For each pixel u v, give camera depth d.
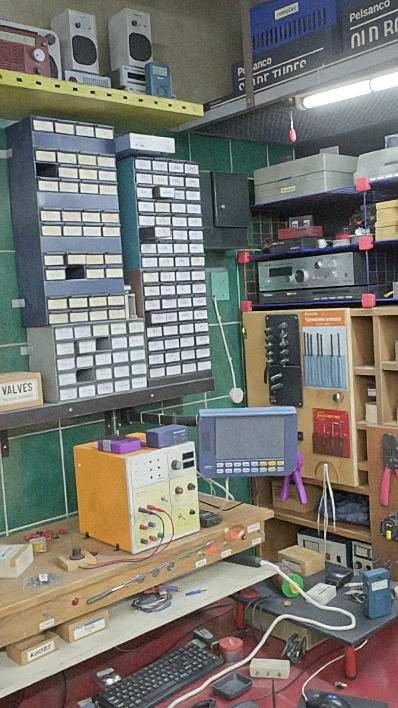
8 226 2.037
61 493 2.168
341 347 2.290
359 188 2.188
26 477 2.089
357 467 2.318
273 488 2.693
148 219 2.172
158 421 2.179
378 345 2.209
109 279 2.083
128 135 2.040
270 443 1.980
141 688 1.869
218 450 1.975
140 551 1.841
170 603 1.877
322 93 1.998
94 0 2.220
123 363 2.124
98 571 1.735
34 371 2.063
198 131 2.468
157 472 1.871
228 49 2.605
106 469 1.883
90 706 1.631
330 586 2.127
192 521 1.956
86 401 2.025
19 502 2.075
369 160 2.207
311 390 2.405
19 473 2.074
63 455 2.171
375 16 1.989
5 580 1.715
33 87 1.758
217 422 1.961
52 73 1.959
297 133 2.601
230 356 2.634
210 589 1.961
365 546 2.394
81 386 2.114
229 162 2.613
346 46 2.073
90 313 2.039
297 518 2.544
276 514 2.621
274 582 2.190
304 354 2.401
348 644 1.850
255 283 2.715
